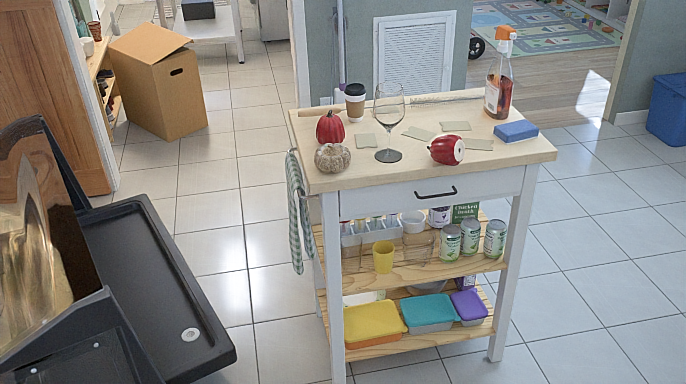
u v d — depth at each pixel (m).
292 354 2.170
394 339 1.991
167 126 3.498
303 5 2.774
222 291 2.460
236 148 3.475
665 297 2.361
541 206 2.904
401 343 1.994
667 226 2.744
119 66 3.553
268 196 3.043
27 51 2.610
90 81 2.874
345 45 2.851
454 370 2.090
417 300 2.066
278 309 2.365
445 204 1.650
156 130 3.593
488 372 2.079
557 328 2.240
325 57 2.957
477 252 1.905
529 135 1.637
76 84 2.725
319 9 2.814
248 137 3.585
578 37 4.856
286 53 4.761
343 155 1.500
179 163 3.348
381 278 1.815
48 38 2.586
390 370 2.098
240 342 2.225
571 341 2.186
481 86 4.117
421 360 2.131
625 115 3.548
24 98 2.723
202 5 4.745
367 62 3.019
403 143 1.648
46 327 1.461
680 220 2.779
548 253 2.609
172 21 5.545
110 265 2.402
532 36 4.906
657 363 2.092
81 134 2.866
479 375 2.069
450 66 3.125
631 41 3.315
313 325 2.287
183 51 3.427
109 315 1.533
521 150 1.598
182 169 3.292
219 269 2.577
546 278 2.473
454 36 3.038
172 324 2.120
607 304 2.338
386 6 2.873
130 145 3.541
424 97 1.896
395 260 1.883
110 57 3.586
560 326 2.248
